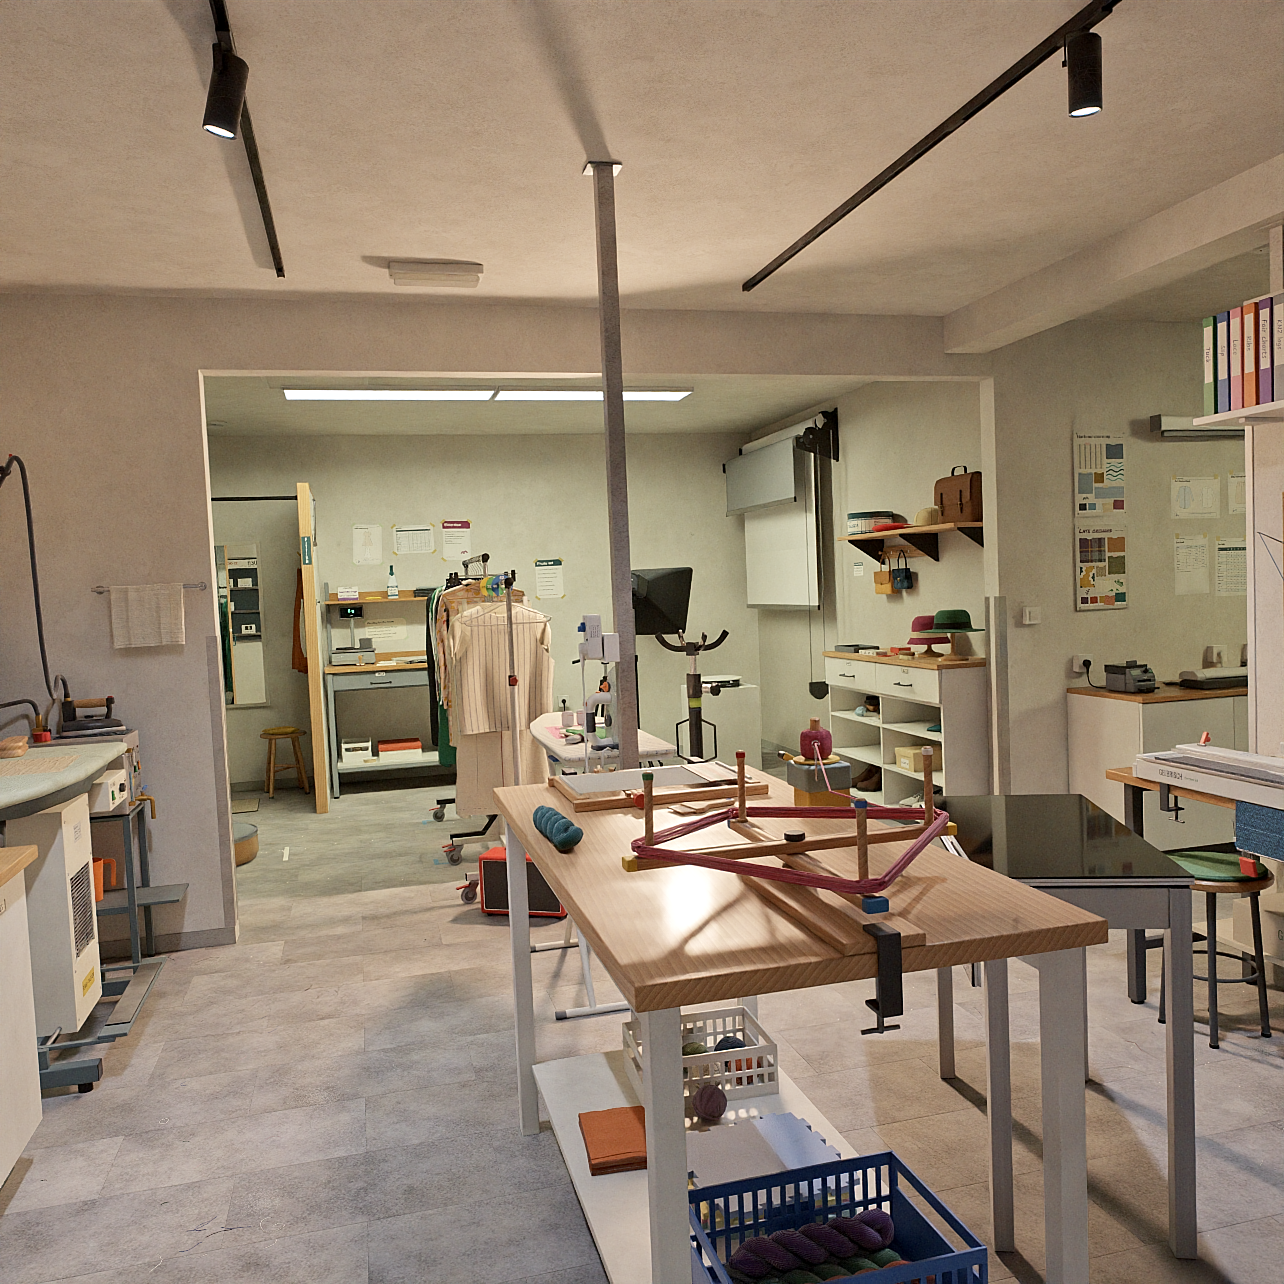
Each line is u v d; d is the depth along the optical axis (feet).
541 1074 8.681
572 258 12.823
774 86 8.580
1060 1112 5.015
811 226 12.035
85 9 7.051
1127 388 17.423
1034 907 5.149
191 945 14.069
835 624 24.210
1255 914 10.085
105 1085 10.154
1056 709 17.336
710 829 7.068
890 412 21.217
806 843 5.535
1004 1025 6.991
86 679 13.627
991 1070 7.020
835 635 24.243
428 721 26.733
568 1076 8.625
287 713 25.858
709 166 10.171
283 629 25.752
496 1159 8.527
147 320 13.632
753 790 8.120
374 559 26.221
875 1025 10.753
